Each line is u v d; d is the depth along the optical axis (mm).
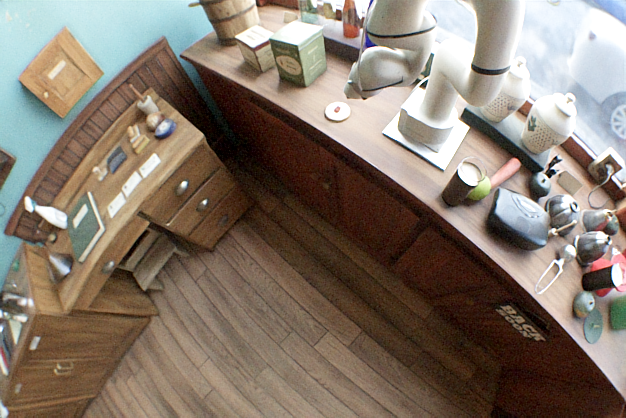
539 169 553
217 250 1627
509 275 513
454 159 622
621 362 357
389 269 1459
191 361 1401
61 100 631
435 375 1246
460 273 768
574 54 1510
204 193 1196
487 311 846
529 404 829
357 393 1266
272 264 1560
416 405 1200
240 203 1503
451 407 1163
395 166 631
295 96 746
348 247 1550
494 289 643
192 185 1095
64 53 524
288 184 1573
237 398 1307
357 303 1436
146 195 903
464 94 390
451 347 1289
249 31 737
